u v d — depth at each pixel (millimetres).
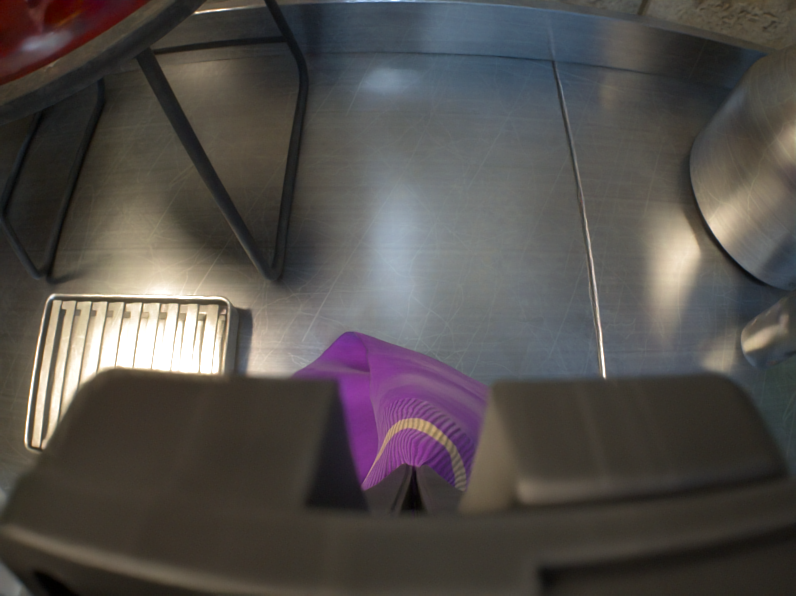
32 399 306
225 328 329
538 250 377
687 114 434
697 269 375
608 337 354
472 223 384
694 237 385
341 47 440
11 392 327
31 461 309
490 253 375
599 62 444
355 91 429
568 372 345
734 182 334
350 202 389
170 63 441
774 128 286
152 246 373
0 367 333
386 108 422
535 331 355
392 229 381
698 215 393
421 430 151
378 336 352
